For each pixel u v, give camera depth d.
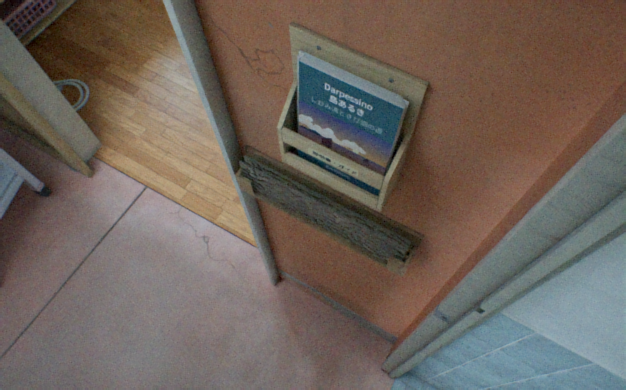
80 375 1.738
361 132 0.642
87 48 2.403
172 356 1.764
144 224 1.991
